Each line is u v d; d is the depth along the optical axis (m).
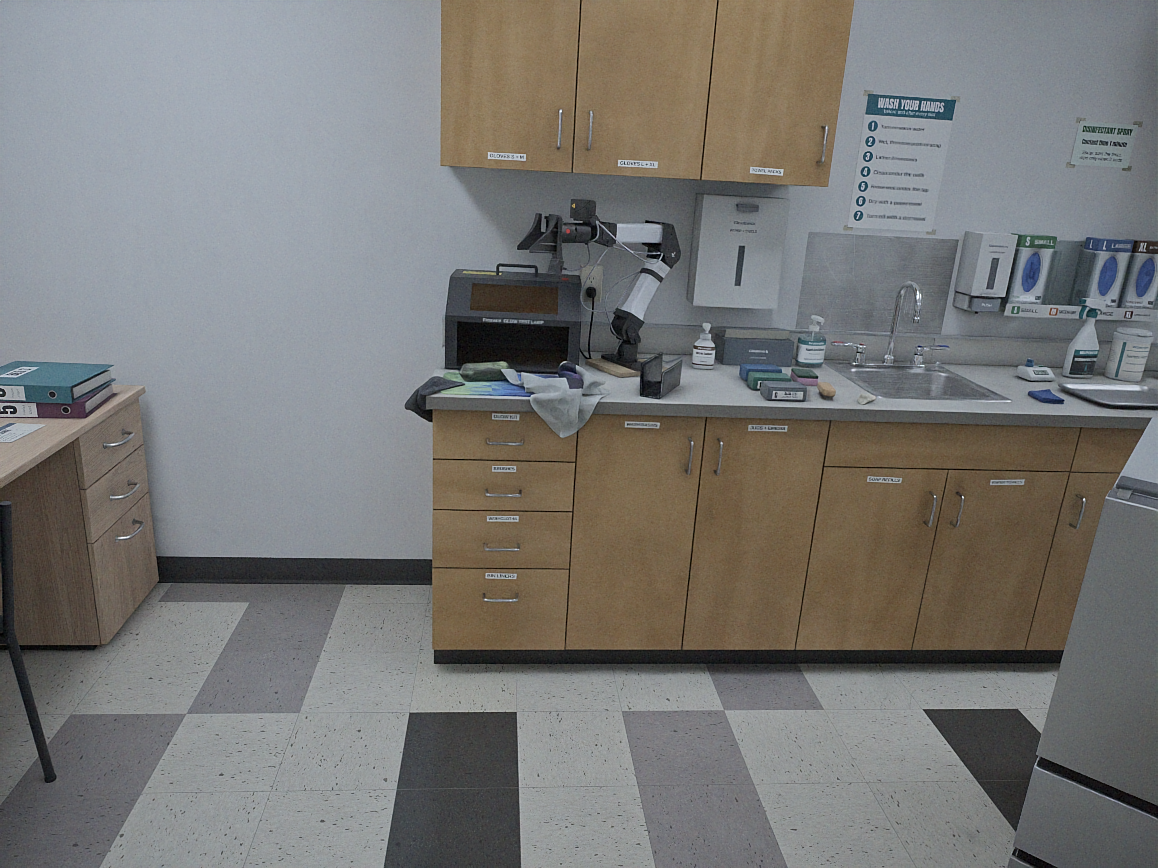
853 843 1.989
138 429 2.730
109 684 2.412
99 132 2.519
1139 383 2.822
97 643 2.542
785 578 2.514
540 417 2.292
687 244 2.769
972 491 2.473
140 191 2.580
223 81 2.504
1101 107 2.740
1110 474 2.494
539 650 2.608
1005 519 2.512
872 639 2.608
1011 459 2.451
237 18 2.455
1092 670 1.491
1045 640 2.663
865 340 2.904
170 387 2.776
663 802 2.083
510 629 2.491
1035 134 2.750
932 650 2.729
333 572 3.030
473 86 2.261
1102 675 1.482
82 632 2.527
